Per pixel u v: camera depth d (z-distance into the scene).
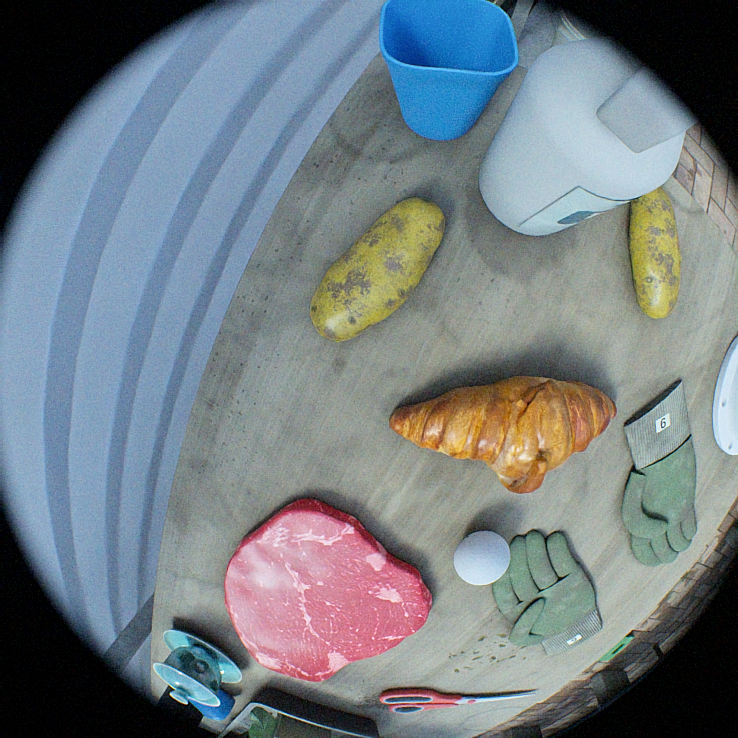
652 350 0.220
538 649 0.284
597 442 0.236
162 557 0.297
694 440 0.228
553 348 0.227
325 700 0.332
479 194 0.213
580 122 0.082
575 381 0.214
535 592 0.256
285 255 0.231
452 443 0.207
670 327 0.215
